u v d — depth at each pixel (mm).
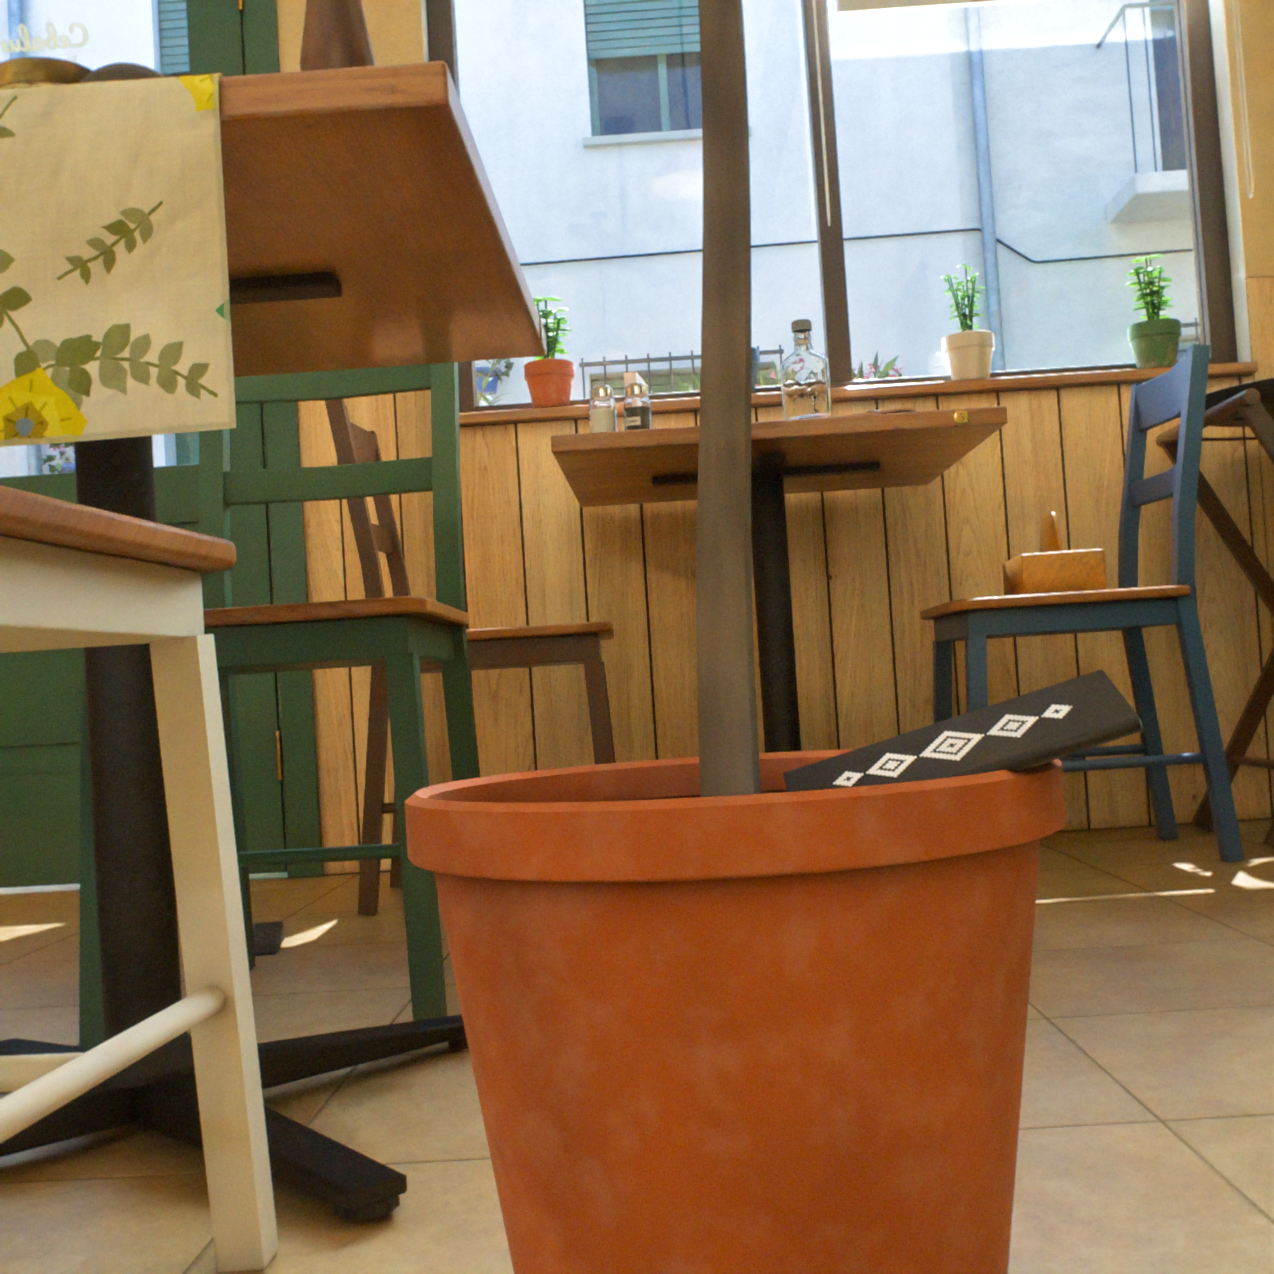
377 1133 1179
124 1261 933
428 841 650
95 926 1535
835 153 3067
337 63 984
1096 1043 1317
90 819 1545
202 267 890
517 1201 659
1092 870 2386
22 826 2994
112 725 1208
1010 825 612
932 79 8631
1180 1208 912
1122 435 2962
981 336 2936
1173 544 2422
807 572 2968
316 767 2972
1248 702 2815
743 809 568
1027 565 2503
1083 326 8565
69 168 894
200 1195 1052
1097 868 2405
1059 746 618
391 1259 910
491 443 2993
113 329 890
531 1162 641
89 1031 1527
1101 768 2394
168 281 890
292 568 2983
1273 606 2830
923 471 2716
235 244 1140
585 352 8635
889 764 653
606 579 2978
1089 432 2962
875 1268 603
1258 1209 902
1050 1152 1033
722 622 728
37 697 3005
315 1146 1044
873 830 575
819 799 570
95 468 1216
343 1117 1230
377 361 1565
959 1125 619
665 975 588
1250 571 2833
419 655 1610
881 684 2958
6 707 3006
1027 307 8577
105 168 893
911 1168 606
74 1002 1800
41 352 891
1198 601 2947
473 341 1503
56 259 892
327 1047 1325
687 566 2975
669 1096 594
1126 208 8285
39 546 723
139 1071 1186
